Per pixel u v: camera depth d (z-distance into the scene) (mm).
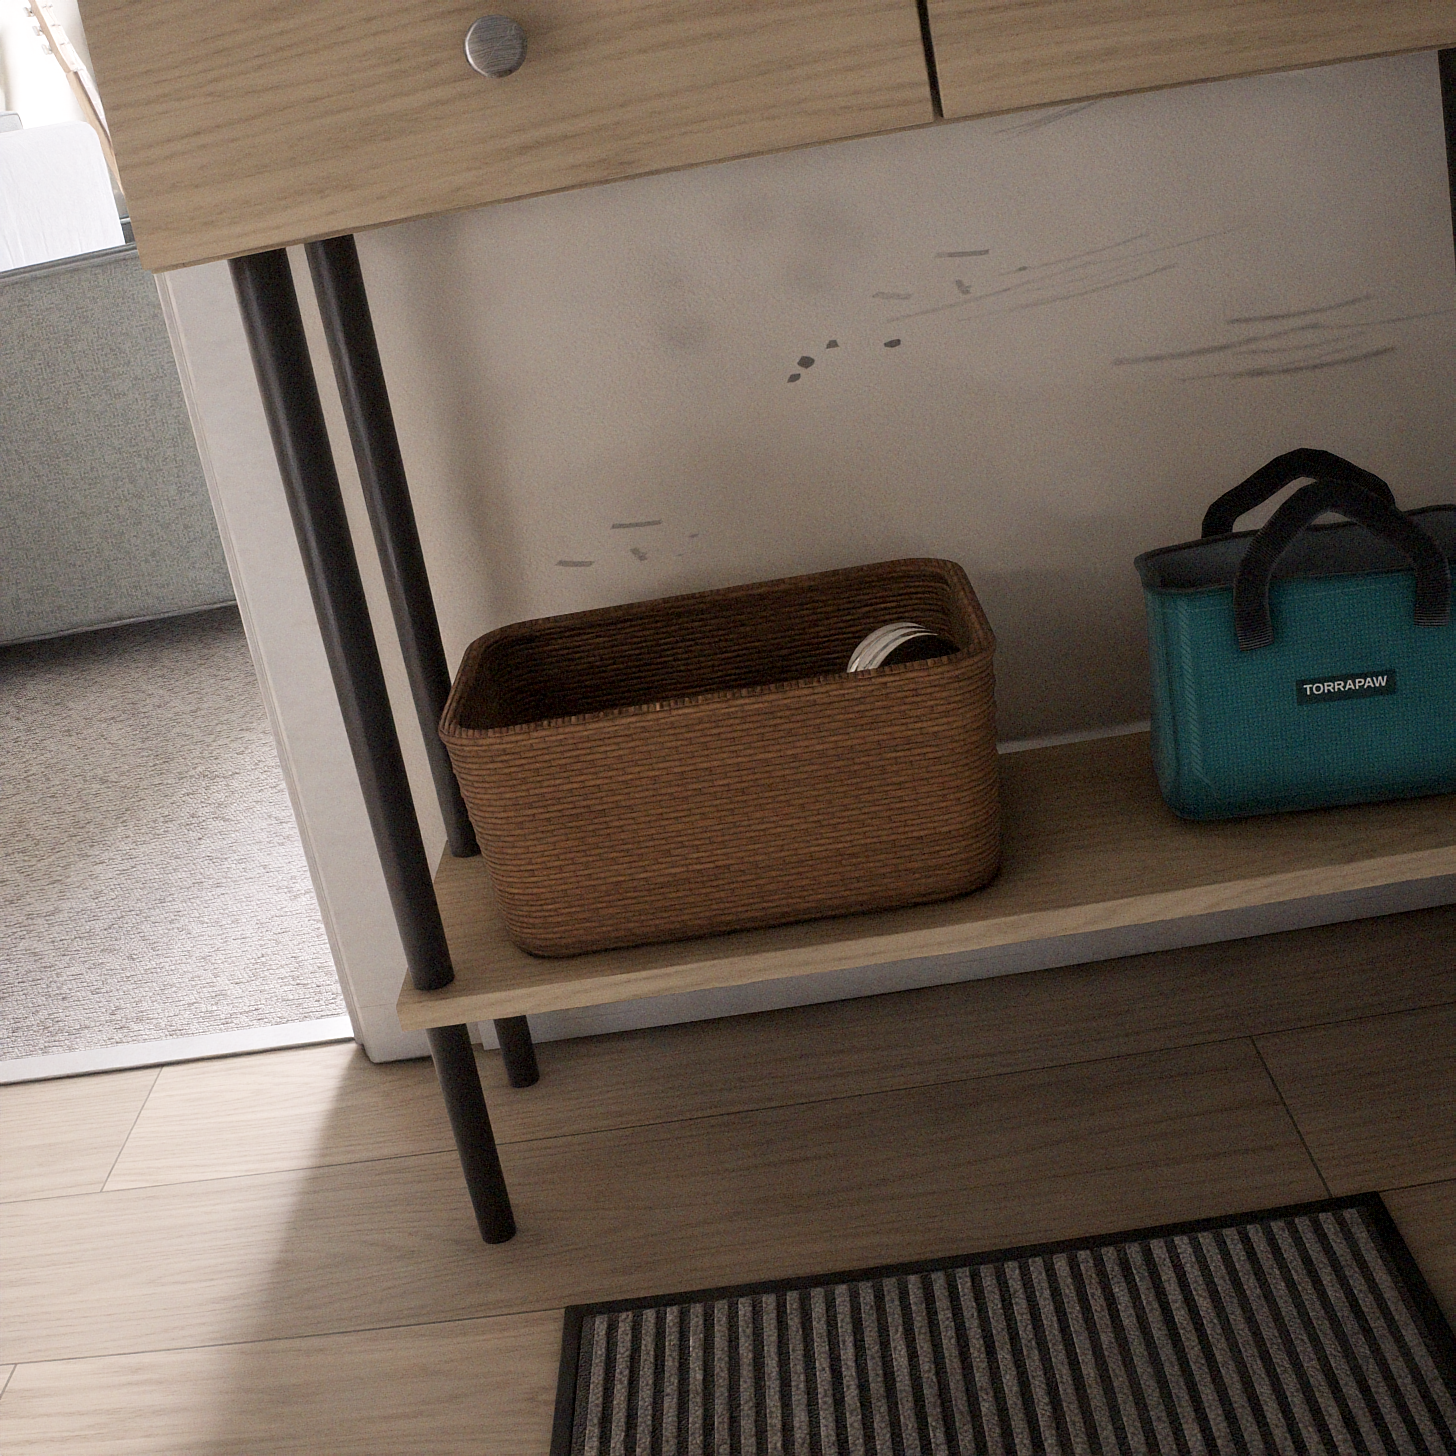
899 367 1252
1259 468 1263
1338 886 1063
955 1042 1319
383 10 885
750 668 1261
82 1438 1080
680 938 1126
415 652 1256
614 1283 1135
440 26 887
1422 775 1097
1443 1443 868
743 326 1247
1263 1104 1174
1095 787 1220
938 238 1220
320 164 913
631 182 1217
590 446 1281
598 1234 1186
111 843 2001
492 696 1243
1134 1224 1089
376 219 921
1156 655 1116
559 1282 1146
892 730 1063
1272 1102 1174
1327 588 1074
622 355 1258
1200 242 1212
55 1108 1471
